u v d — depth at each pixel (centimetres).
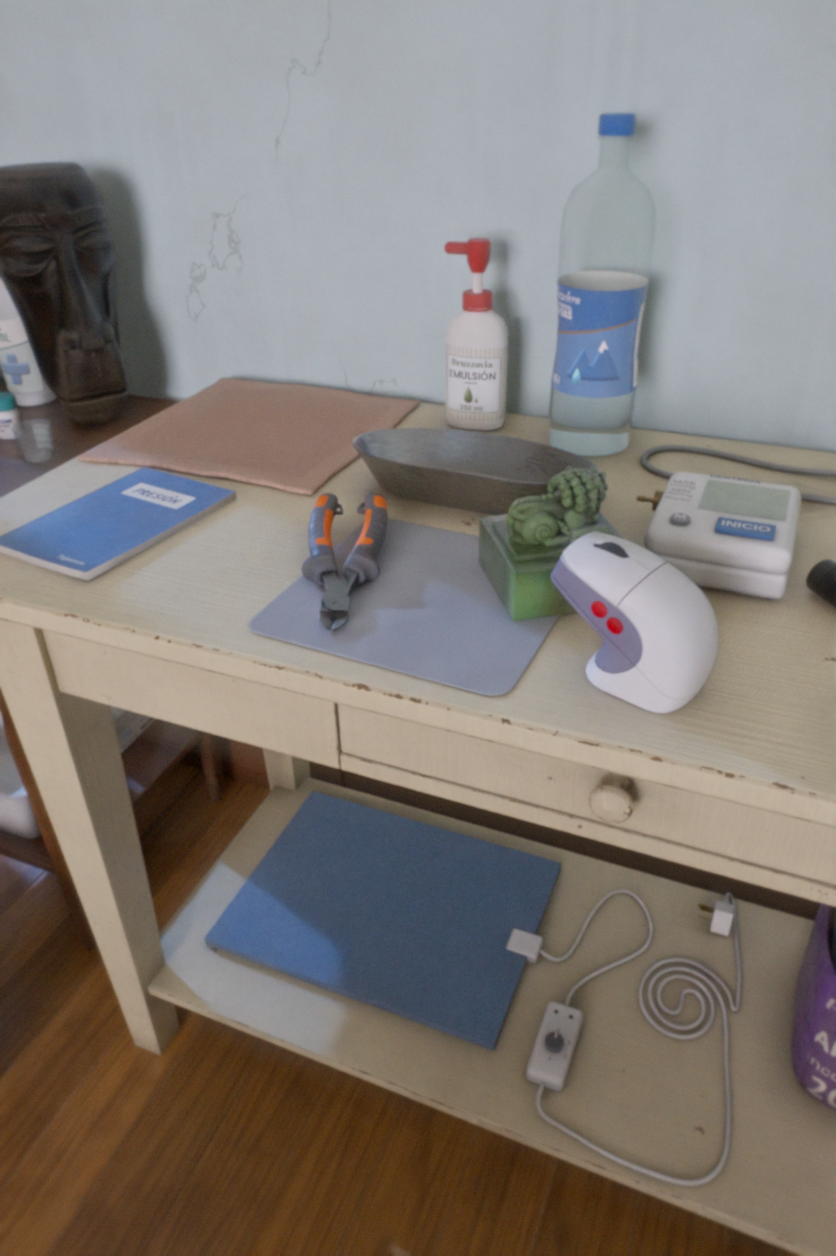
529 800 70.0
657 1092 101.4
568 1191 106.0
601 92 89.3
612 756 57.2
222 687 77.3
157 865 149.4
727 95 85.4
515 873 126.6
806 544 78.7
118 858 102.1
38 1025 125.3
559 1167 108.2
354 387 116.9
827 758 55.5
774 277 91.7
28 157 118.3
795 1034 102.4
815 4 79.6
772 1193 92.3
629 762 56.9
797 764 55.1
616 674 60.0
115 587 74.8
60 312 109.7
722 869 66.0
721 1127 98.0
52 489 91.7
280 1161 109.4
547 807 70.1
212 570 76.9
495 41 90.6
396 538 80.7
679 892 125.0
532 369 106.5
